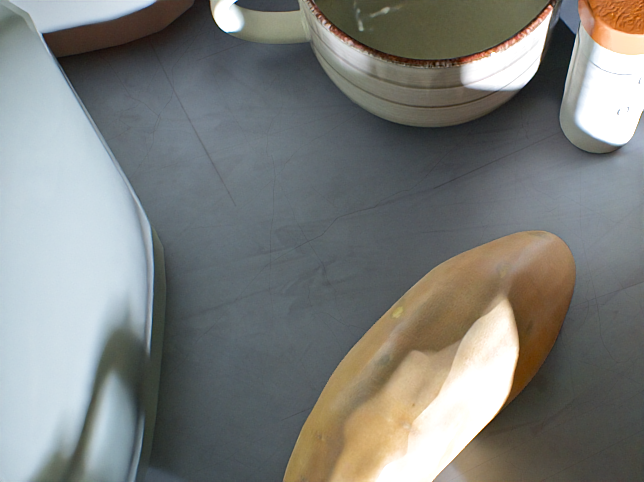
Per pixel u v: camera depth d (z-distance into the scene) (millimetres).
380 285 533
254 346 525
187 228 541
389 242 539
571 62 509
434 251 538
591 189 547
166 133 555
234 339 526
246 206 544
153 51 567
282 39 543
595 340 526
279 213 543
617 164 551
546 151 553
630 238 540
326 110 558
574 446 512
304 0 486
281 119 557
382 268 536
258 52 567
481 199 546
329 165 550
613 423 515
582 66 493
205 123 556
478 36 562
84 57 566
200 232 540
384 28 564
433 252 538
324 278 534
